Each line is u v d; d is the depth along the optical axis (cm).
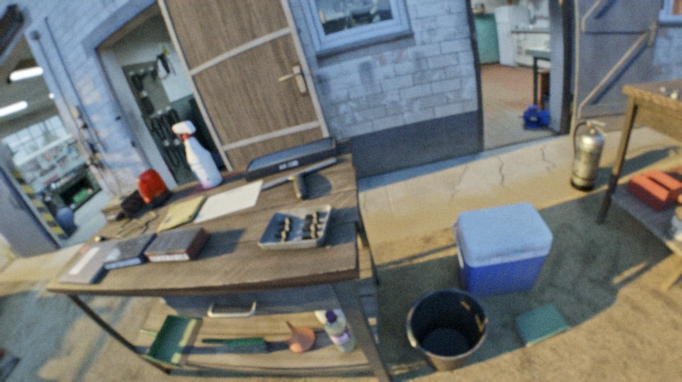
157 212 87.3
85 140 207.8
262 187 75.0
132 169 227.7
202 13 142.9
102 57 170.7
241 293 50.2
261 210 65.6
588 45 139.3
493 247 85.0
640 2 104.3
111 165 225.8
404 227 158.6
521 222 89.6
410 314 82.3
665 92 54.7
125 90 201.1
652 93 57.2
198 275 49.0
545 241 78.7
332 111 196.8
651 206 75.4
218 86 173.2
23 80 277.1
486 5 476.3
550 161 167.3
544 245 79.5
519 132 220.8
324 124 178.0
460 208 157.5
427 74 178.2
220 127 192.6
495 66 529.9
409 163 218.4
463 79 177.9
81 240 314.1
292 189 70.8
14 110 350.3
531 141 200.5
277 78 164.7
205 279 47.4
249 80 167.9
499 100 312.8
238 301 51.9
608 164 139.1
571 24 140.7
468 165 197.3
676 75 139.9
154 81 275.5
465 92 183.3
